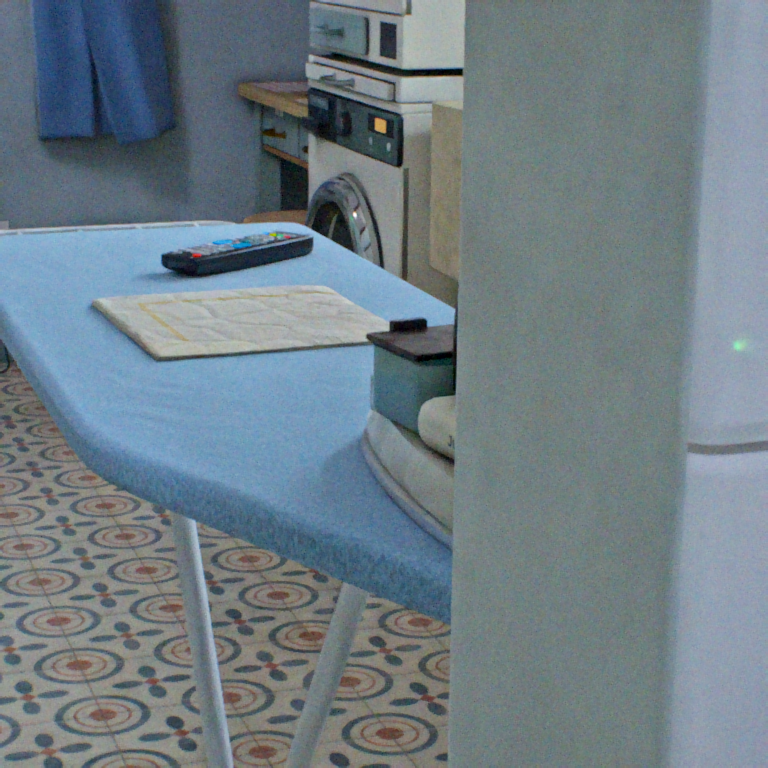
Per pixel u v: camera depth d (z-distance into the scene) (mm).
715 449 547
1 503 3769
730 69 518
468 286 703
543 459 648
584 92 595
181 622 3151
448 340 1057
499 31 657
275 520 1019
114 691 2869
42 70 4737
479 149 683
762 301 539
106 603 3233
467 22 685
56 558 3454
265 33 4962
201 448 1132
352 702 2840
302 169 5092
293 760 1530
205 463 1102
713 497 551
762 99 522
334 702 2839
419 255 3571
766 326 542
